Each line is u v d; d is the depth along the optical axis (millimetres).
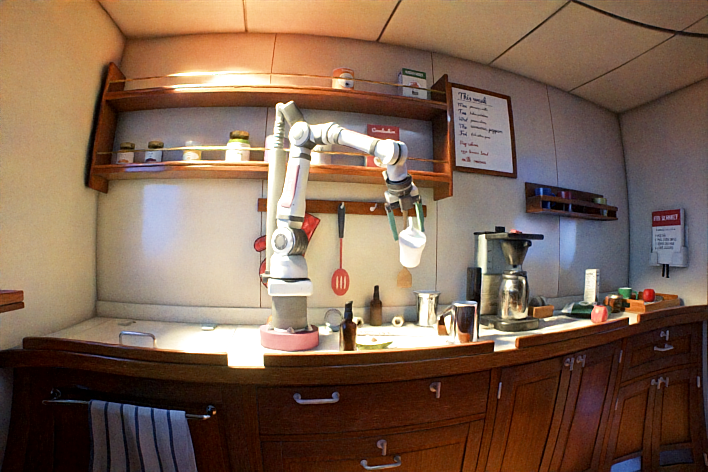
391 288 1411
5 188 664
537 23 1088
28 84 715
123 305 1171
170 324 1174
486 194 1505
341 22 1252
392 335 1175
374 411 900
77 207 994
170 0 976
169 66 1216
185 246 1244
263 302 1306
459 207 1476
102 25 982
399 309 1401
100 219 1163
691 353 1256
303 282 990
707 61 1189
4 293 571
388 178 967
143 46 1184
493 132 1509
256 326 1254
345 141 937
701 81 1302
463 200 1480
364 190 1389
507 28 1174
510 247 1225
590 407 1092
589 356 1074
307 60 1341
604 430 1118
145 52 1188
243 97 1196
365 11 1171
